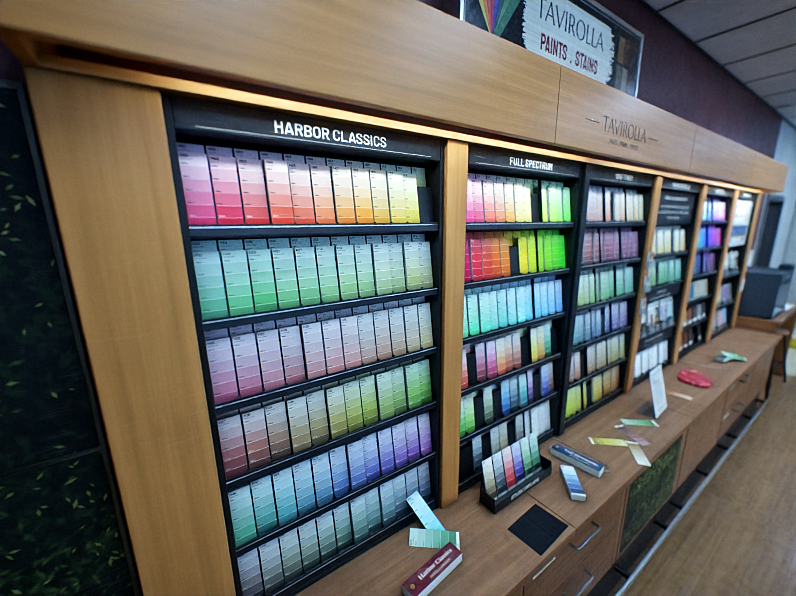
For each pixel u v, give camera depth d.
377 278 0.972
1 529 0.735
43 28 0.431
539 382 1.592
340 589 0.992
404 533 1.170
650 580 1.771
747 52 2.373
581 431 1.729
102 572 0.856
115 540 0.860
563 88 1.036
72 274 0.581
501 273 1.287
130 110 0.587
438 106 0.790
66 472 0.781
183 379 0.704
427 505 1.204
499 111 0.902
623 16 1.757
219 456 0.786
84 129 0.559
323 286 0.892
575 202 1.453
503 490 1.327
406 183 0.994
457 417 1.223
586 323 1.737
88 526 0.822
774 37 2.183
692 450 2.056
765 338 3.057
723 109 2.798
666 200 2.008
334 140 0.812
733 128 3.019
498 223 1.198
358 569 1.049
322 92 0.637
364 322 0.994
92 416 0.790
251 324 0.843
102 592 0.863
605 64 1.593
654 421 1.807
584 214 1.467
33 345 0.714
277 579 0.959
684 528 2.069
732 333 3.205
